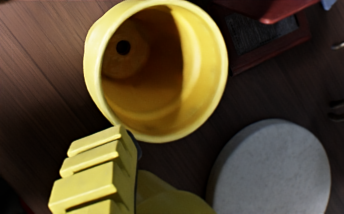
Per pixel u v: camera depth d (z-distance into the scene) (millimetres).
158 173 343
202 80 262
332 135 406
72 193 102
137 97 284
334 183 412
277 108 381
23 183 305
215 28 240
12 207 988
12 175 302
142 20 307
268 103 377
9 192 1065
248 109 370
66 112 312
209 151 359
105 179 101
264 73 373
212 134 358
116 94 279
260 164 356
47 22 303
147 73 310
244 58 349
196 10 235
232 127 365
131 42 315
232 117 364
